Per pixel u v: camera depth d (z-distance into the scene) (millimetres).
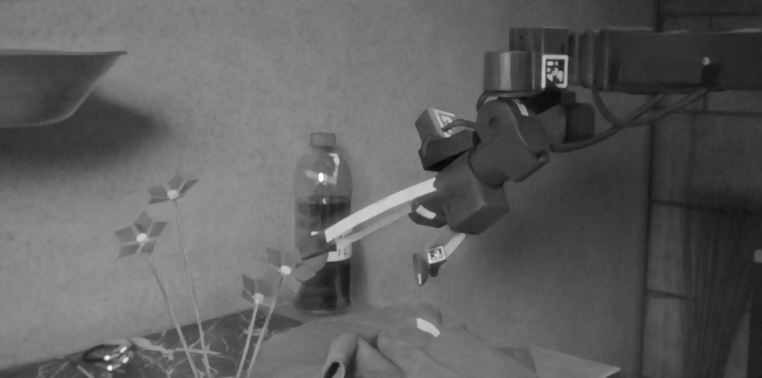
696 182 2068
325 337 1054
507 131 861
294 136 1336
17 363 1061
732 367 2053
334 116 1391
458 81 1599
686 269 2018
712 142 2035
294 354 1045
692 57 766
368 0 1419
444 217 941
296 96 1332
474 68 1629
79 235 1103
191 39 1191
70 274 1099
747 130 1980
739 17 1971
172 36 1170
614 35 843
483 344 985
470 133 923
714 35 746
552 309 1895
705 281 1980
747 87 722
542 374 1035
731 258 1975
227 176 1255
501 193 902
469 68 1618
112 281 1141
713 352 1956
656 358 2176
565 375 1033
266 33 1280
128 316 1163
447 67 1574
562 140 871
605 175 2001
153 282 1185
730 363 2055
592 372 1043
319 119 1369
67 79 751
